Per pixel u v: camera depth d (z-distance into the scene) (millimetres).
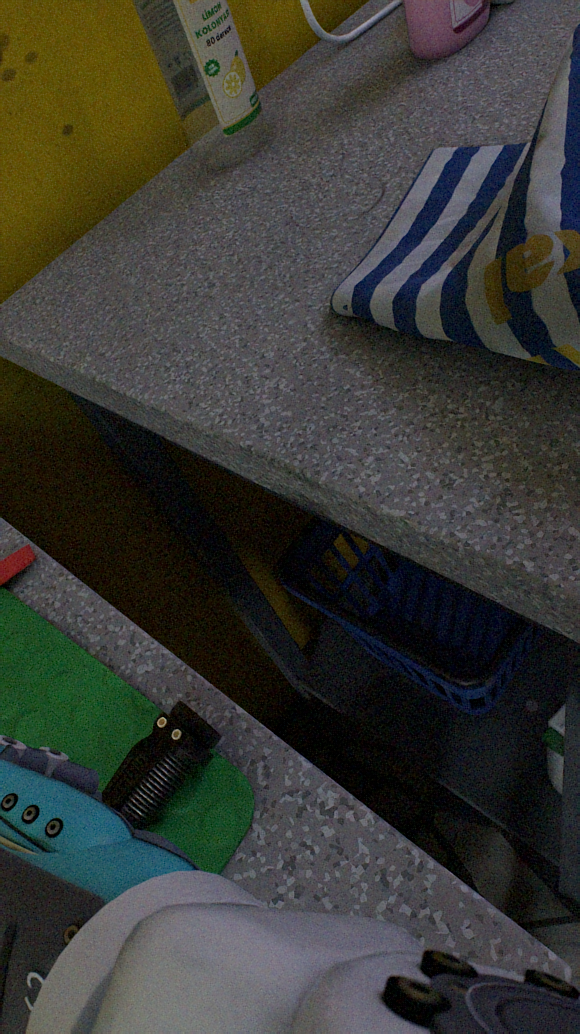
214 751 254
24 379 582
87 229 571
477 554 261
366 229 420
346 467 308
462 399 310
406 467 297
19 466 611
